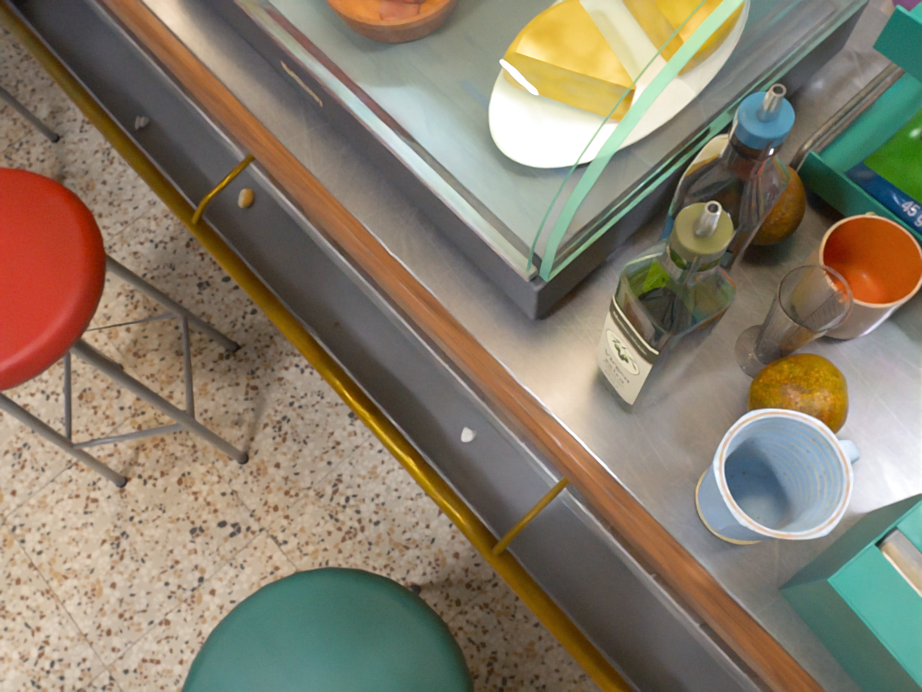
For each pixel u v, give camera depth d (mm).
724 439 563
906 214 693
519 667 1626
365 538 1723
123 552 1734
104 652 1667
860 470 671
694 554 654
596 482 677
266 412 1825
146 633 1679
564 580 1666
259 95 820
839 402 615
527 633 1646
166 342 1892
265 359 1868
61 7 2223
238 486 1772
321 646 939
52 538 1750
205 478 1780
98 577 1718
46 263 1122
